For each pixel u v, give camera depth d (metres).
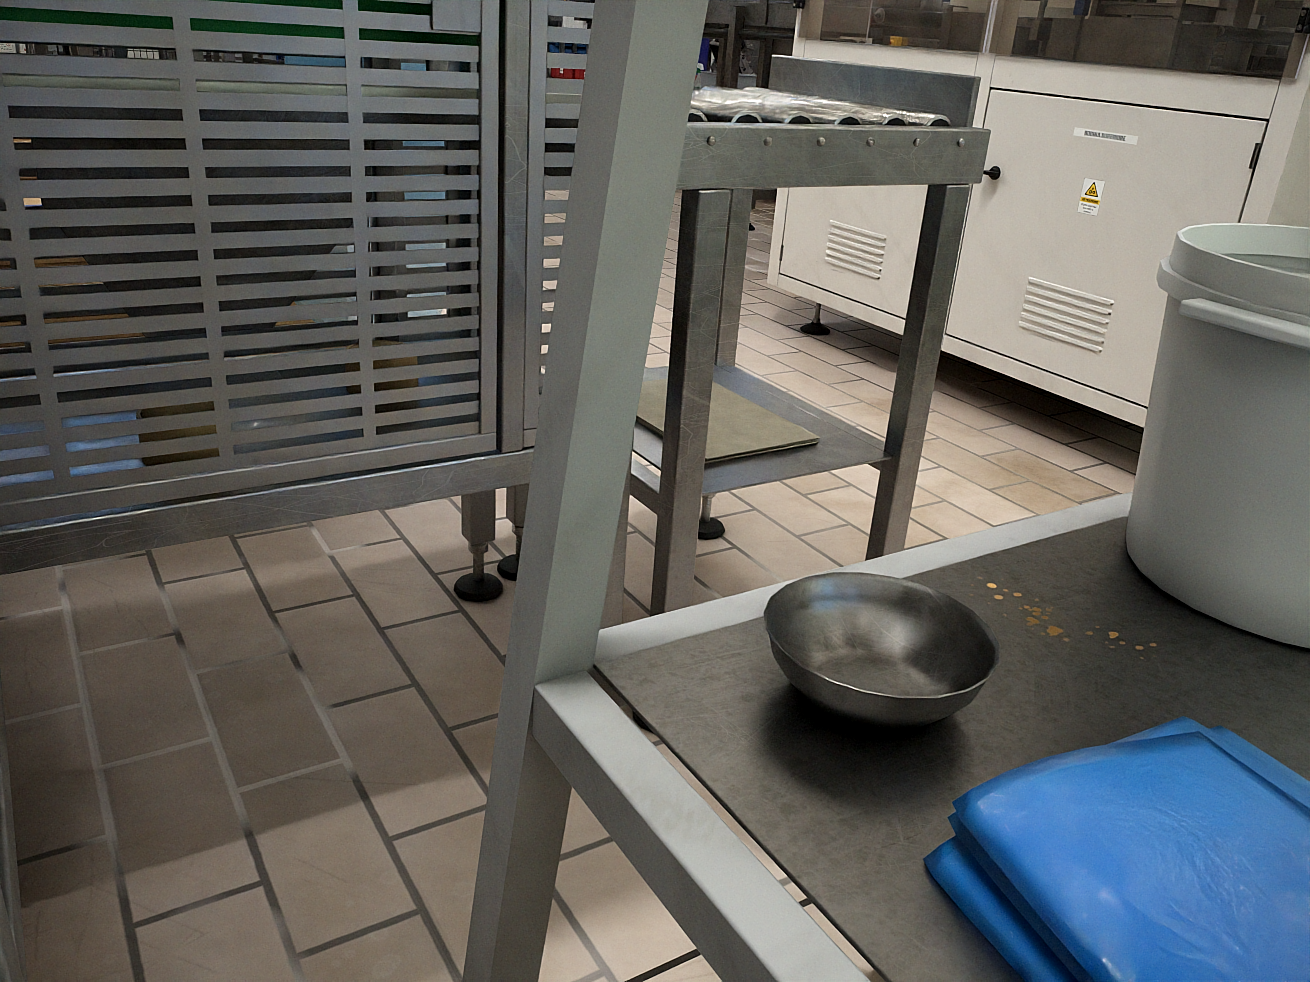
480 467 1.079
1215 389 0.713
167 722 1.278
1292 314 0.648
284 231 0.897
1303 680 0.690
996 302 2.404
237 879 1.060
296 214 0.897
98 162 0.806
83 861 1.068
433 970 0.977
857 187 2.727
